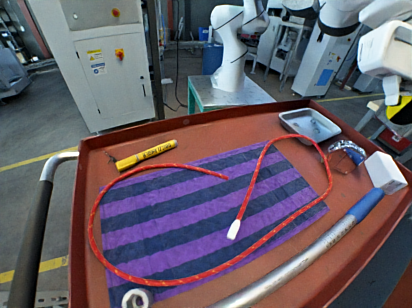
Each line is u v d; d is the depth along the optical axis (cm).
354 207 22.6
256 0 47.1
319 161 32.8
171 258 18.9
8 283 63.5
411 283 11.9
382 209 24.3
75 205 20.1
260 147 34.1
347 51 192.7
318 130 39.8
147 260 18.5
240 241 20.8
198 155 32.2
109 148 32.4
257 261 19.3
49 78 295.3
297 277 17.6
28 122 172.9
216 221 22.8
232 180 28.0
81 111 125.3
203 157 31.9
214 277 17.5
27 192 104.8
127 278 16.3
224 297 16.2
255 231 21.8
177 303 15.6
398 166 29.2
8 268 68.4
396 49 16.2
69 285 13.1
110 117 143.0
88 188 25.4
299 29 194.1
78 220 19.6
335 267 18.1
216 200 25.2
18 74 230.2
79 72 103.2
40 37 401.7
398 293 12.0
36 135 154.6
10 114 187.9
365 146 35.8
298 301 15.6
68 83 104.7
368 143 34.9
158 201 24.6
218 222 22.7
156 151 30.8
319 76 212.1
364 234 21.2
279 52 290.9
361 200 23.7
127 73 120.7
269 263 19.0
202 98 70.2
